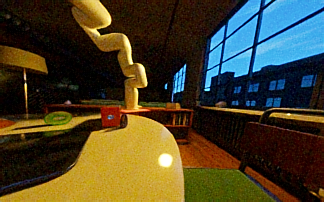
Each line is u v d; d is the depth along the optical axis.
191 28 1.988
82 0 0.278
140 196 0.075
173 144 0.171
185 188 0.282
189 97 2.414
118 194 0.076
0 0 1.592
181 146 1.217
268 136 0.314
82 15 0.341
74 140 0.156
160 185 0.086
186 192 0.269
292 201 0.571
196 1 1.457
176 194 0.078
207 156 1.015
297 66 0.714
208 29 1.793
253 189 0.289
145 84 0.588
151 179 0.092
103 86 8.346
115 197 0.074
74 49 3.094
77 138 0.165
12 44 2.140
